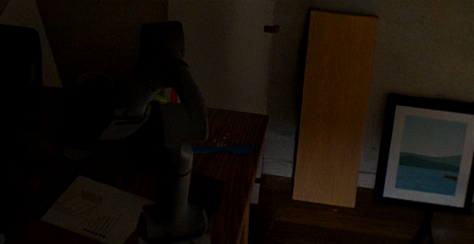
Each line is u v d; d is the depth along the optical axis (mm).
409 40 3202
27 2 3226
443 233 3395
